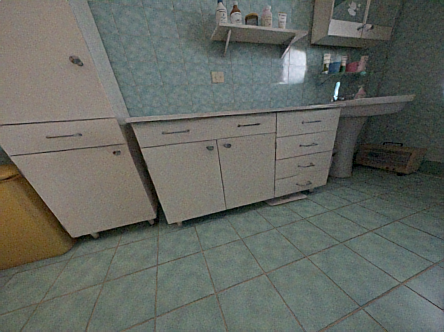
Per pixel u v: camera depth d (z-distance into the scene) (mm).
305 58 1140
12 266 716
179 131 609
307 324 445
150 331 457
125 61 832
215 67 977
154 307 517
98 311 518
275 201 1057
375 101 935
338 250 671
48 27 484
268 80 1115
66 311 526
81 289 597
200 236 818
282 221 882
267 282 565
